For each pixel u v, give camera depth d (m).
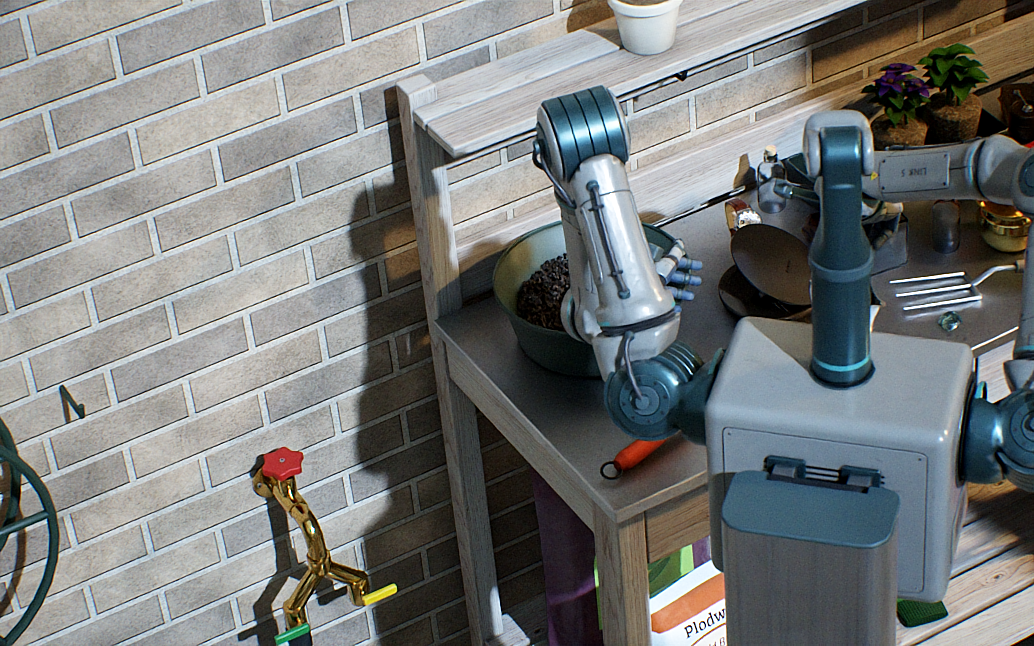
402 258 3.376
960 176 2.764
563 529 3.500
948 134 3.524
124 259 3.141
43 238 3.062
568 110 2.640
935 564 2.579
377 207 3.308
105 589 3.415
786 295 3.245
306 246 3.281
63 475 3.273
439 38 3.213
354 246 3.323
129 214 3.109
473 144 3.087
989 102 3.660
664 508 3.093
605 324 2.655
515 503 3.742
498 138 3.103
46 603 3.374
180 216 3.151
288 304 3.317
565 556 3.534
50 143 2.995
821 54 3.577
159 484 3.366
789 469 2.538
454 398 3.454
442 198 3.254
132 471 3.330
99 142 3.030
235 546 3.497
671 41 3.210
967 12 3.686
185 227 3.164
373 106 3.216
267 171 3.184
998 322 3.247
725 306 3.324
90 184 3.056
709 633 3.386
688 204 3.503
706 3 3.298
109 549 3.381
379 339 3.432
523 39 3.284
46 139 2.989
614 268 2.634
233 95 3.095
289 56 3.108
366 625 3.717
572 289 2.916
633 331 2.641
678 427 2.647
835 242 2.431
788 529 2.461
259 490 3.457
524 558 3.817
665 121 3.490
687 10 3.287
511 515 3.751
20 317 3.106
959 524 2.645
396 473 3.583
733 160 3.503
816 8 3.265
